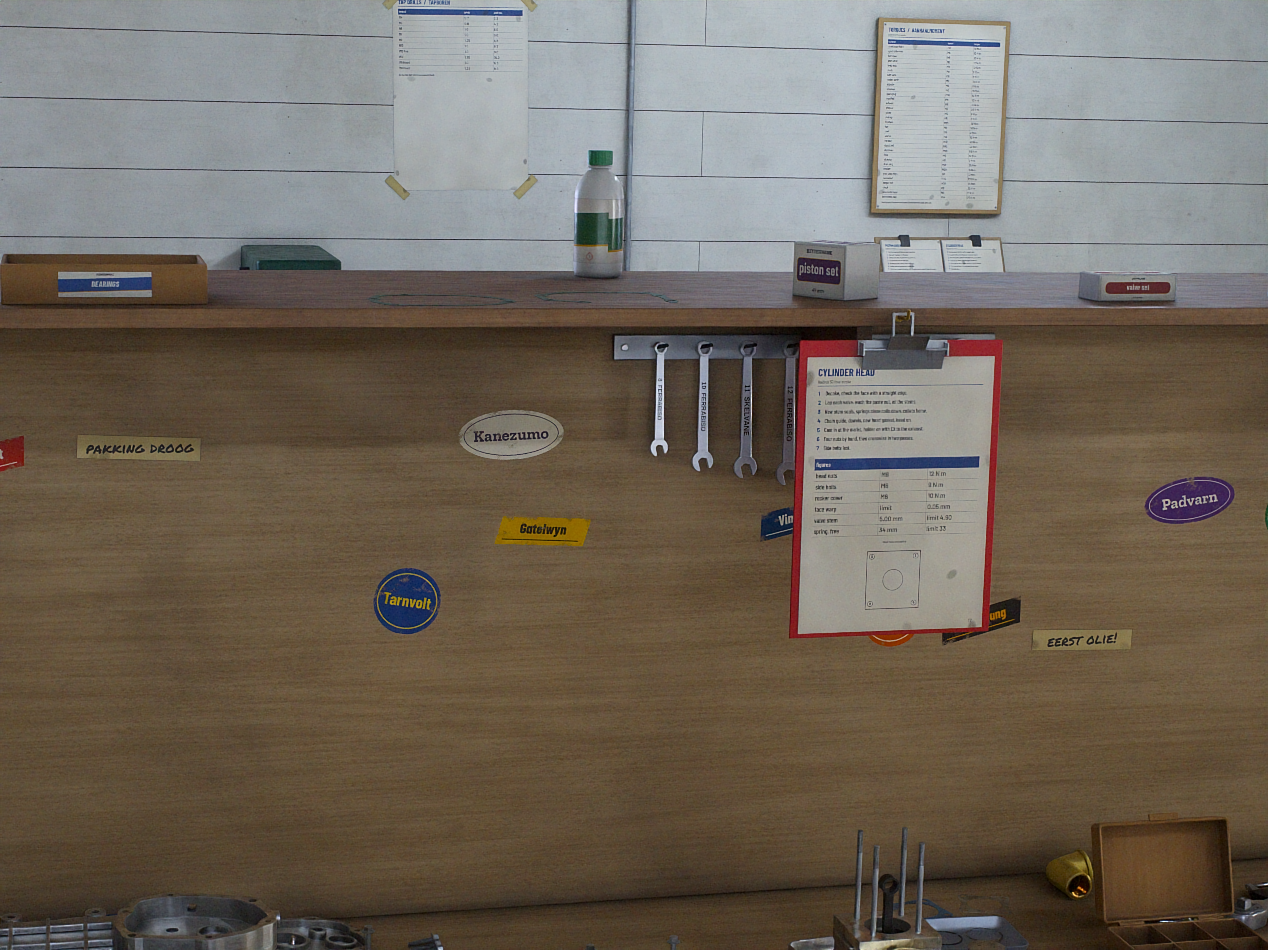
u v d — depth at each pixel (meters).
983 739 2.754
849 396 2.399
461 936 2.552
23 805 2.488
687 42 5.068
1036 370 2.691
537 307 2.327
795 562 2.416
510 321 2.315
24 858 2.498
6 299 2.231
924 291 2.619
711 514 2.623
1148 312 2.483
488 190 5.016
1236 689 2.827
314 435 2.498
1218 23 5.367
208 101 4.845
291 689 2.539
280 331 2.470
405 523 2.538
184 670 2.506
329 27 4.875
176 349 2.446
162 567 2.482
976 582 2.469
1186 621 2.794
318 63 4.882
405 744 2.581
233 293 2.400
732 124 5.124
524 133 5.013
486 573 2.570
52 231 4.807
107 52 4.774
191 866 2.545
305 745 2.553
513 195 5.031
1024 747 2.770
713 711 2.664
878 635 2.698
